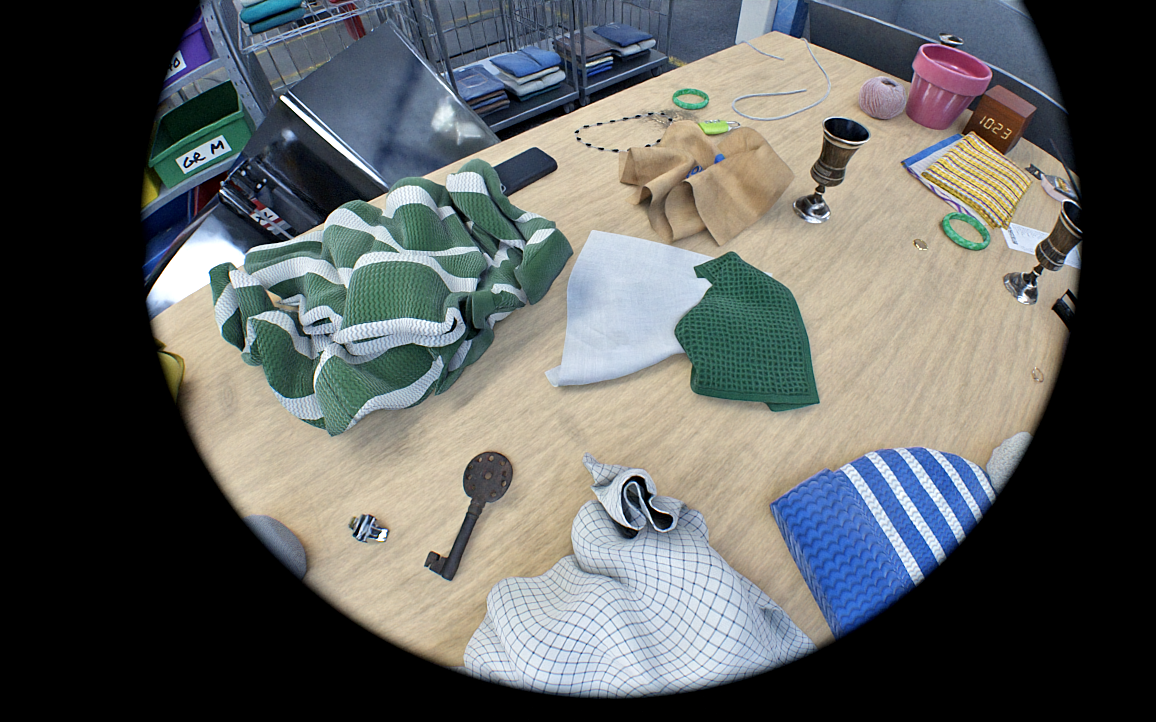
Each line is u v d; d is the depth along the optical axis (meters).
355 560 0.284
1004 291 0.458
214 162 1.328
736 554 0.293
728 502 0.321
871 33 0.927
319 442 0.351
